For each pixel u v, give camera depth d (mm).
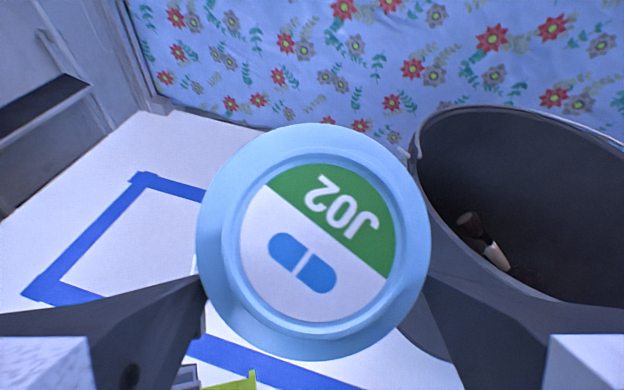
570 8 435
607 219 386
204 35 644
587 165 398
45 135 975
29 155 945
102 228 548
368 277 86
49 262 500
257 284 84
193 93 773
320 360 97
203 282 97
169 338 79
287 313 84
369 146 104
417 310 387
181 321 86
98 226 551
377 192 89
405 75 576
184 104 808
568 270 429
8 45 819
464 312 79
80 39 998
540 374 53
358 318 85
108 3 587
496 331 65
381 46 544
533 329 56
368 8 510
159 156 680
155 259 517
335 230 87
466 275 281
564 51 479
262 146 102
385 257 87
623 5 421
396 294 85
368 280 86
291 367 426
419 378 429
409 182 104
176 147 703
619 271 356
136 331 65
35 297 462
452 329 86
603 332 55
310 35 563
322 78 635
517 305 68
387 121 658
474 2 459
